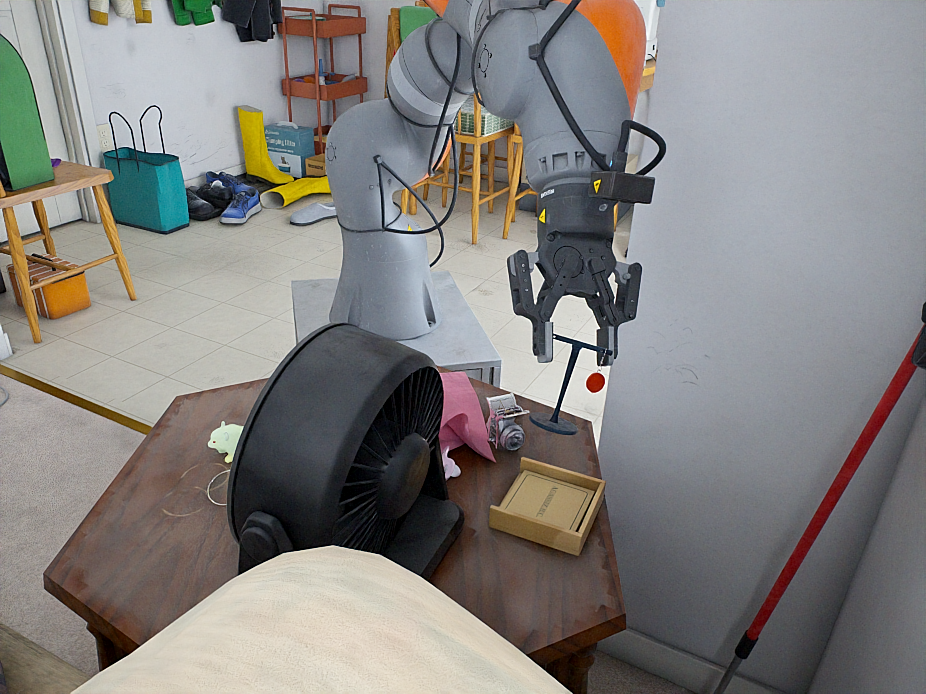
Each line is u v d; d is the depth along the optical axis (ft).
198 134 11.818
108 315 8.032
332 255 9.837
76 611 2.531
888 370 2.986
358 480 2.228
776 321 3.120
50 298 7.770
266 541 1.987
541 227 2.338
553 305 2.282
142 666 0.796
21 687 1.940
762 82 2.780
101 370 7.005
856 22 2.567
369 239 4.614
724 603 3.842
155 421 6.295
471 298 8.775
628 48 2.298
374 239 4.610
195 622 0.848
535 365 7.396
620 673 4.242
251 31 11.937
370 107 4.384
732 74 2.817
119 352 7.323
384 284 4.740
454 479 3.145
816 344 3.080
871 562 3.060
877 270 2.855
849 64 2.627
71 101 9.811
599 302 2.356
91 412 6.380
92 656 4.214
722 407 3.398
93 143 10.186
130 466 3.142
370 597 0.801
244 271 9.248
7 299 8.293
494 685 0.726
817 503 3.368
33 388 6.684
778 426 3.306
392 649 0.747
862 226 2.818
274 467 2.030
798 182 2.861
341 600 0.799
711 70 2.846
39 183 7.208
